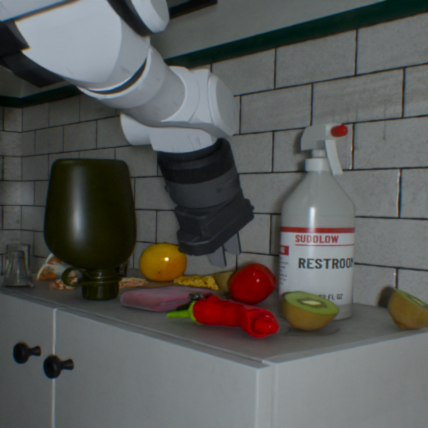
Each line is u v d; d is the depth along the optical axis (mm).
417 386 661
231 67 1061
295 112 955
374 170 850
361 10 853
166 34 1200
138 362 645
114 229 834
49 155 1562
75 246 812
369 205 857
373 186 852
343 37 886
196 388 575
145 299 768
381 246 844
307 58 936
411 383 654
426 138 792
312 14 932
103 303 820
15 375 872
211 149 732
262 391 520
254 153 1022
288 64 964
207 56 1094
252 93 1024
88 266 828
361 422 603
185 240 803
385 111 836
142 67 516
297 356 553
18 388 865
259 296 802
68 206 809
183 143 715
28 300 846
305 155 941
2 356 905
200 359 571
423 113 795
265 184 1004
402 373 642
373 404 614
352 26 866
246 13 1036
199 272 1131
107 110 1357
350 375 589
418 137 800
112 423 684
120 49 468
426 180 793
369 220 857
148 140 723
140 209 1267
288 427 539
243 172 1042
